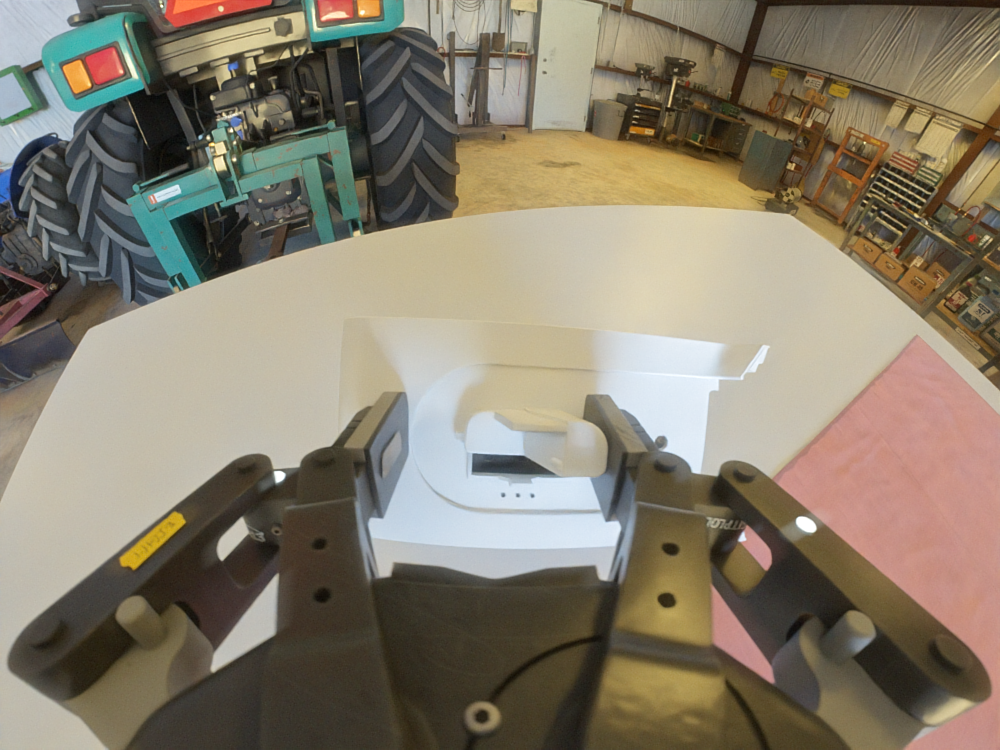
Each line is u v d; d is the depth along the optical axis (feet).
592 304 0.916
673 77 13.436
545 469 0.392
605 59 13.277
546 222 1.226
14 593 0.303
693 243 1.234
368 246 1.089
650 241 1.196
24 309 3.880
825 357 0.842
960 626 0.294
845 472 0.574
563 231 1.185
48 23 4.170
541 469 0.392
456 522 0.374
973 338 3.390
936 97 6.278
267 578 0.196
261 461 0.217
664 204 9.272
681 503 0.181
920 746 0.196
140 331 0.830
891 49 6.925
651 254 1.128
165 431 0.609
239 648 0.369
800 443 0.637
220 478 0.192
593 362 0.376
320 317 0.858
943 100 6.087
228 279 0.994
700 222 1.403
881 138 9.221
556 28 11.132
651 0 10.806
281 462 0.594
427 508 0.374
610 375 0.382
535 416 0.324
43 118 5.947
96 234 2.570
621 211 1.363
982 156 5.600
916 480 0.535
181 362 0.746
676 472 0.211
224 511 0.166
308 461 0.223
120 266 2.952
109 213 2.540
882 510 0.498
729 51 12.966
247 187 2.626
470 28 10.819
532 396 0.381
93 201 2.347
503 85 12.827
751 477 0.190
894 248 10.249
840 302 1.095
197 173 2.418
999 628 0.262
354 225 3.836
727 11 11.378
